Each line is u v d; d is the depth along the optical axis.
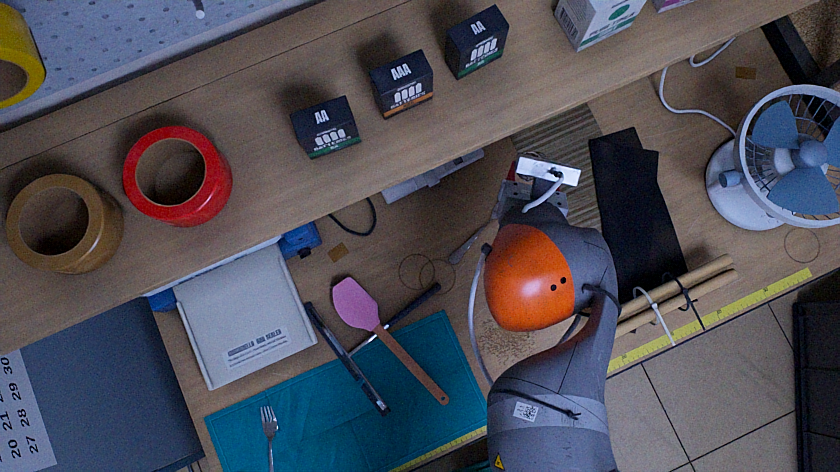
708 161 1.257
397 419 1.167
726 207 1.219
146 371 1.311
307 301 1.206
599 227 1.232
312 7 0.772
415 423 1.166
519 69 0.758
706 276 1.141
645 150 1.258
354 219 1.234
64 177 0.683
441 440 1.160
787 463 1.977
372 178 0.734
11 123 0.770
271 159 0.737
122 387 1.185
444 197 1.243
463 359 1.186
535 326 0.786
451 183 1.248
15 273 0.713
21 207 0.677
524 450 0.671
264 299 1.133
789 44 1.303
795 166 1.076
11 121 0.766
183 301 1.132
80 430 0.997
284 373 1.182
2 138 0.741
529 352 1.190
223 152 0.739
